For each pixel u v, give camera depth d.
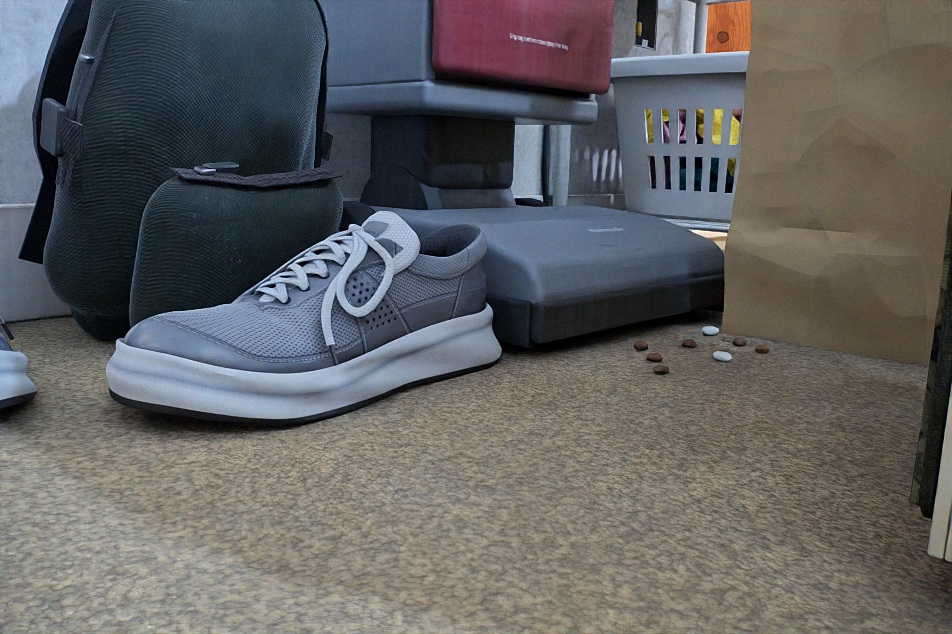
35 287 0.638
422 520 0.312
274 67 0.555
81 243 0.528
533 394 0.486
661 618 0.249
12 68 0.615
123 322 0.570
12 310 0.627
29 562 0.267
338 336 0.439
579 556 0.287
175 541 0.287
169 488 0.332
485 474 0.360
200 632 0.232
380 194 0.780
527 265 0.568
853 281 0.608
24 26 0.617
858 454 0.399
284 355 0.415
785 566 0.283
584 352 0.598
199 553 0.279
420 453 0.383
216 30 0.511
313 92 0.597
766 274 0.652
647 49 1.224
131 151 0.508
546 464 0.374
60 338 0.584
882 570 0.281
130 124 0.503
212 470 0.353
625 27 1.177
